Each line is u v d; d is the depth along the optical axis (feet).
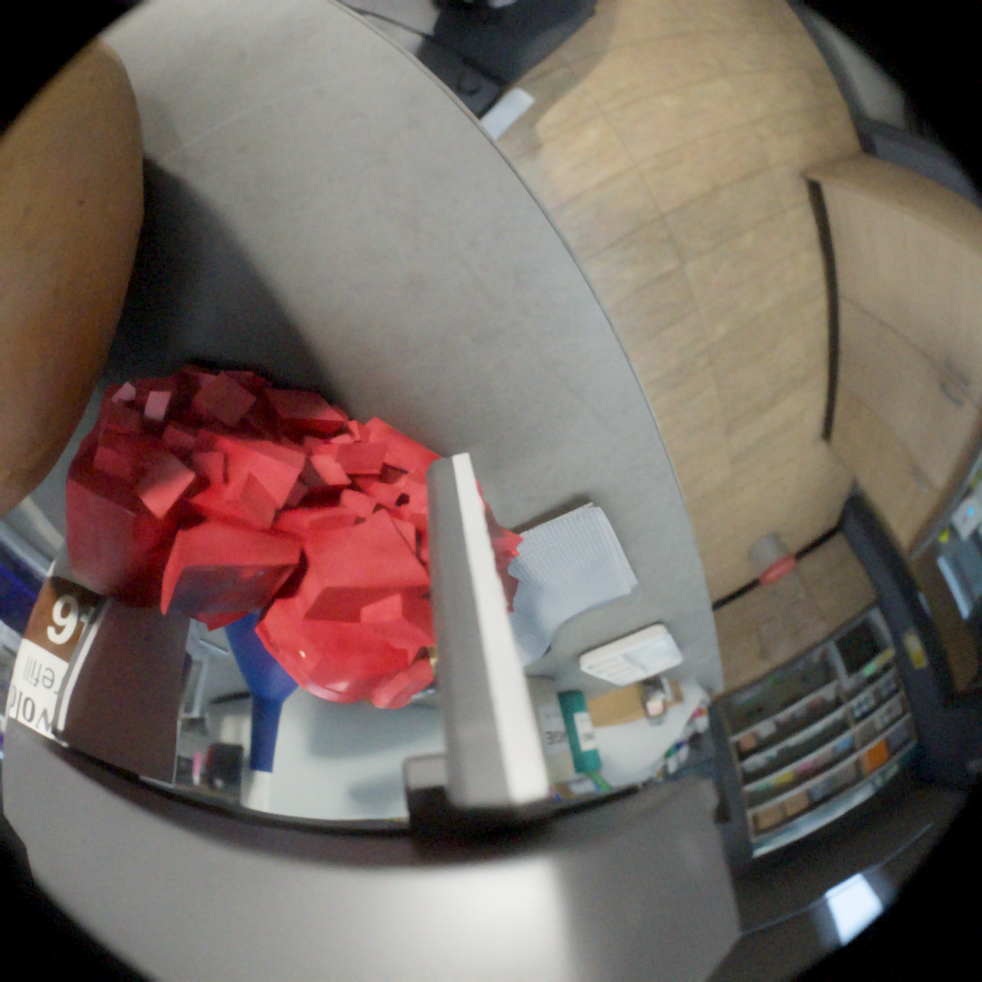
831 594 6.492
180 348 0.255
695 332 3.235
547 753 0.863
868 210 1.123
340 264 0.238
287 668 0.204
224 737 1.061
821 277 2.542
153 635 0.192
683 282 2.834
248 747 0.758
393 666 0.205
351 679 0.193
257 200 0.185
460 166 0.194
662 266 2.729
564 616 0.667
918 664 3.155
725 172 1.934
